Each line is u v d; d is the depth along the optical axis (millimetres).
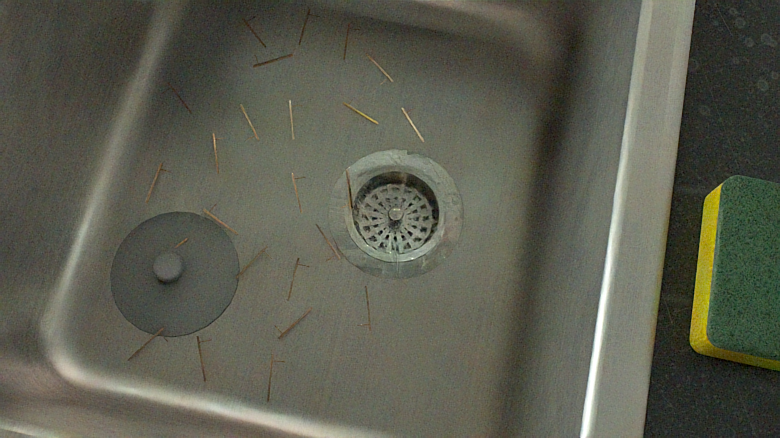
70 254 637
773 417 425
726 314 408
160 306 632
